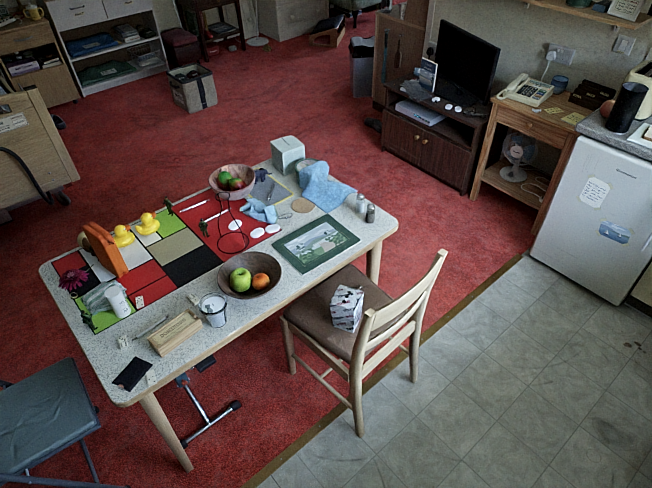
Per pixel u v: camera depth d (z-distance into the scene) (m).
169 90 4.385
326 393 2.120
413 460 1.899
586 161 2.167
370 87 4.177
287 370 2.208
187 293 1.599
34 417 1.564
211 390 2.137
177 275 1.660
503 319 2.409
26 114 2.456
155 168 3.447
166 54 4.719
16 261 2.758
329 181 2.051
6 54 4.009
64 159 2.701
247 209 1.922
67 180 2.779
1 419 1.561
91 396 2.122
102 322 1.512
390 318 1.486
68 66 4.183
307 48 5.097
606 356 2.243
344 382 2.160
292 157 2.057
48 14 3.828
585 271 2.454
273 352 2.282
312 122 3.917
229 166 2.011
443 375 2.179
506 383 2.145
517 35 2.768
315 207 1.931
